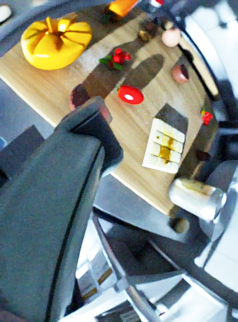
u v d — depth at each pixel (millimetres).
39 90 121
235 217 389
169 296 342
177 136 227
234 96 340
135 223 265
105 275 342
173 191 237
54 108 137
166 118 223
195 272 363
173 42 169
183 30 242
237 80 277
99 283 329
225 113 429
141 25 157
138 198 254
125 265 370
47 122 155
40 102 126
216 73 323
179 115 238
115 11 101
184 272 369
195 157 290
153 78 195
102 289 300
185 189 214
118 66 149
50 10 80
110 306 181
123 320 158
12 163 55
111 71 160
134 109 189
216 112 374
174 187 238
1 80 97
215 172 325
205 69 259
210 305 177
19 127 135
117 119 180
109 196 223
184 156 266
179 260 468
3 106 113
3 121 119
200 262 384
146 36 162
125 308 210
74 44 89
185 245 506
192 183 212
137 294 162
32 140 76
